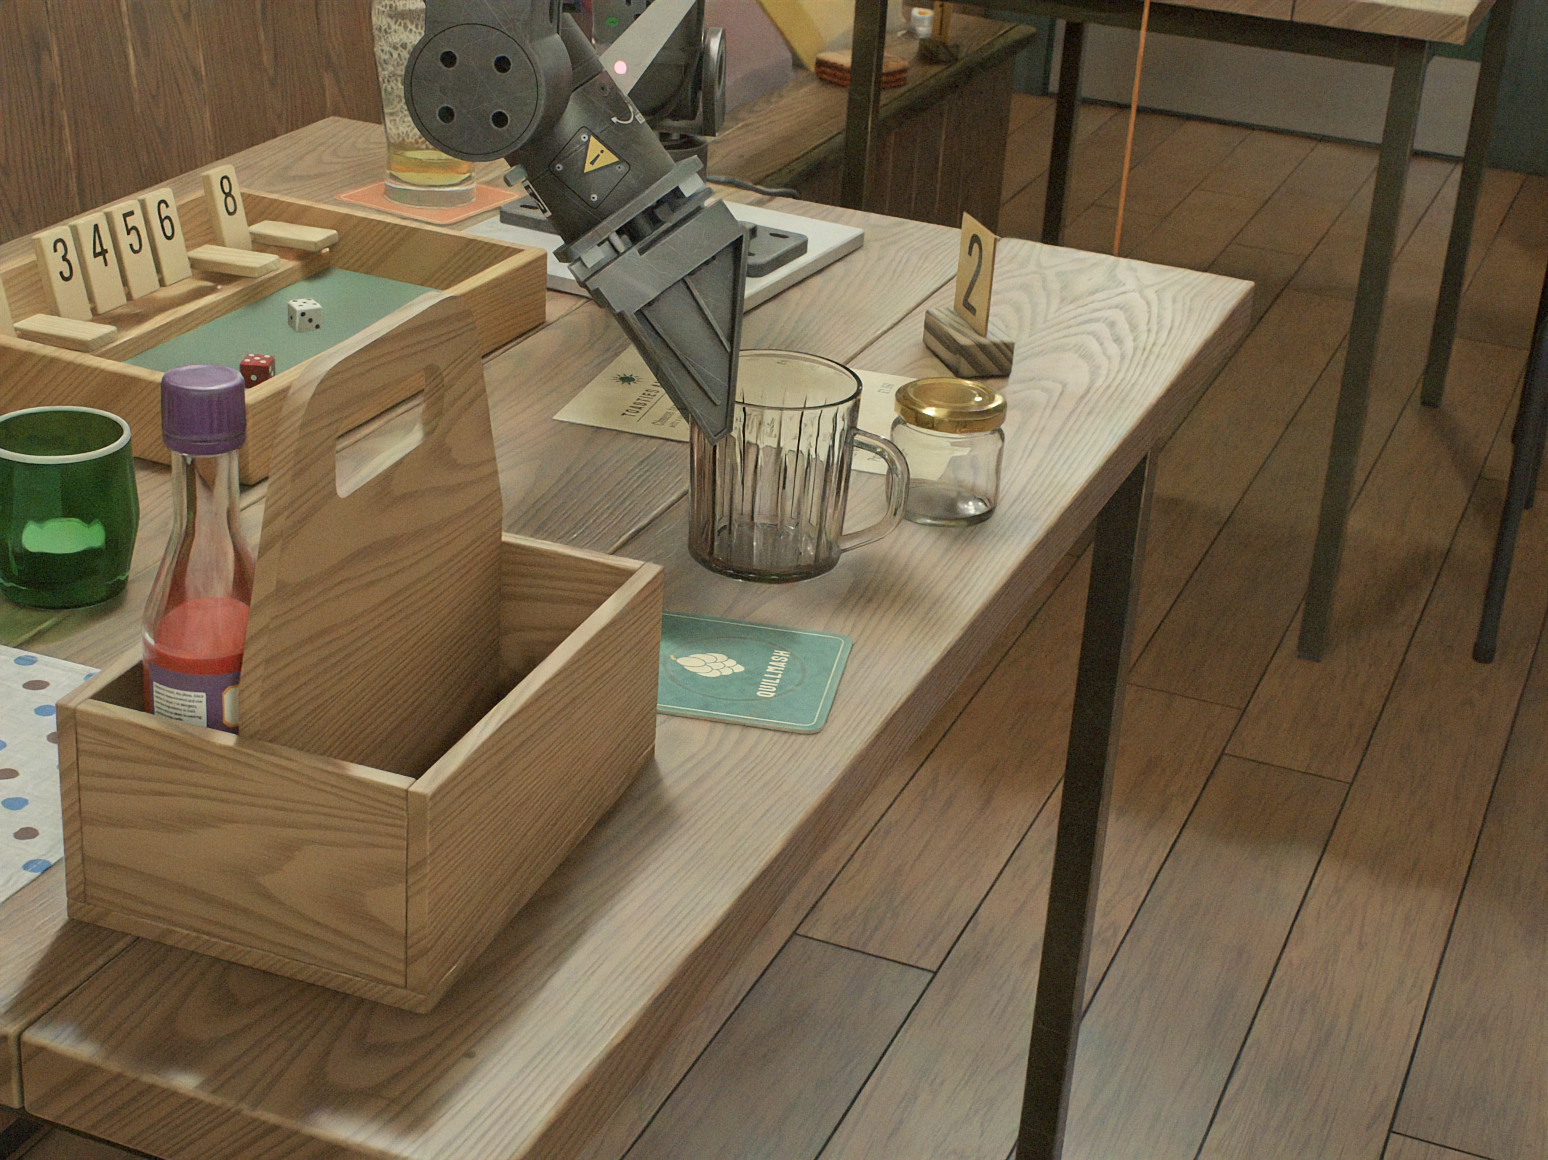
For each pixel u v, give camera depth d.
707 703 1.061
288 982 0.859
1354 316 2.716
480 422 0.954
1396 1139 2.071
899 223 1.726
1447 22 2.531
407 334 0.880
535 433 1.331
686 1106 2.048
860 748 1.039
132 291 1.404
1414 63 2.597
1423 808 2.586
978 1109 2.071
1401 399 3.711
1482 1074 2.163
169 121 2.463
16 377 1.276
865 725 1.056
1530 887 2.455
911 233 1.707
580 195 1.126
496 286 1.425
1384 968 2.306
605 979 0.873
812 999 2.199
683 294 1.126
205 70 2.509
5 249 1.548
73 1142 1.954
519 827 0.892
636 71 1.139
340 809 0.825
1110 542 1.692
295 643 0.846
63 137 2.316
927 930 2.312
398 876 0.828
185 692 0.854
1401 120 2.622
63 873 0.911
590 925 0.903
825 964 2.250
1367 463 3.465
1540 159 4.933
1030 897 2.377
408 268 1.507
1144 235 4.395
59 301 1.350
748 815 0.982
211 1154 0.808
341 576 0.869
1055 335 1.533
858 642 1.128
